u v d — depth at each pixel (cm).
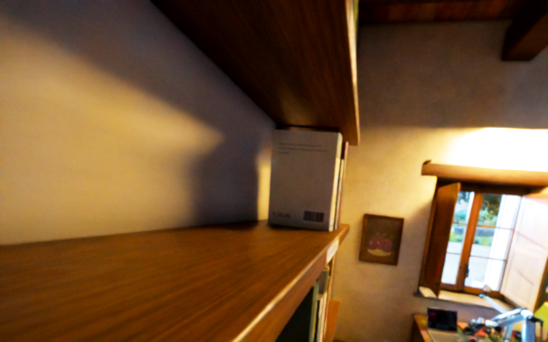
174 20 21.8
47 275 9.8
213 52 26.1
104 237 17.5
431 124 172.1
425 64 167.3
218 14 20.5
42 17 13.9
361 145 183.9
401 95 173.2
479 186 189.1
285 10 19.2
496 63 159.0
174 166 24.5
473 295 201.4
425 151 175.5
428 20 162.3
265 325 8.9
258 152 42.5
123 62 18.5
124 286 9.6
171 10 20.6
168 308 8.2
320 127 47.1
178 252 15.6
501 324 140.8
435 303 190.4
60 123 15.2
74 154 16.1
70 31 15.2
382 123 178.6
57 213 15.6
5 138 13.0
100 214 18.2
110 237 17.8
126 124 19.3
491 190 184.5
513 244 182.6
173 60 22.9
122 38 18.2
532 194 179.3
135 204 20.9
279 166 38.7
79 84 15.9
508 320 138.5
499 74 159.5
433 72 167.1
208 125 28.8
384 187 185.1
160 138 22.5
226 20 21.1
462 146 170.2
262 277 12.5
